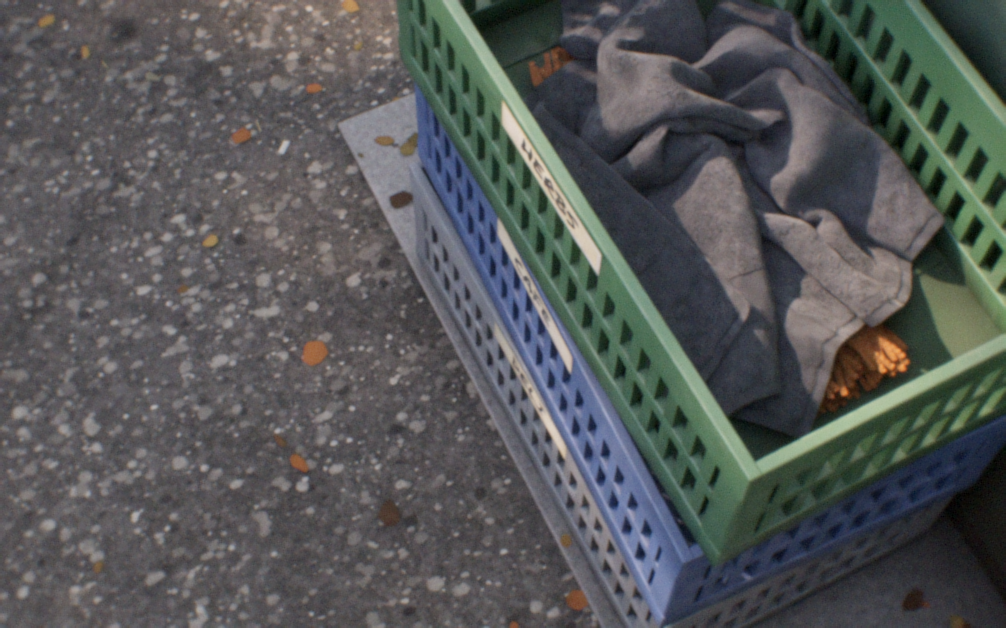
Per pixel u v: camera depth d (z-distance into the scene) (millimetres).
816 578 1160
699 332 944
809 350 927
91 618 1202
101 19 1451
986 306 973
